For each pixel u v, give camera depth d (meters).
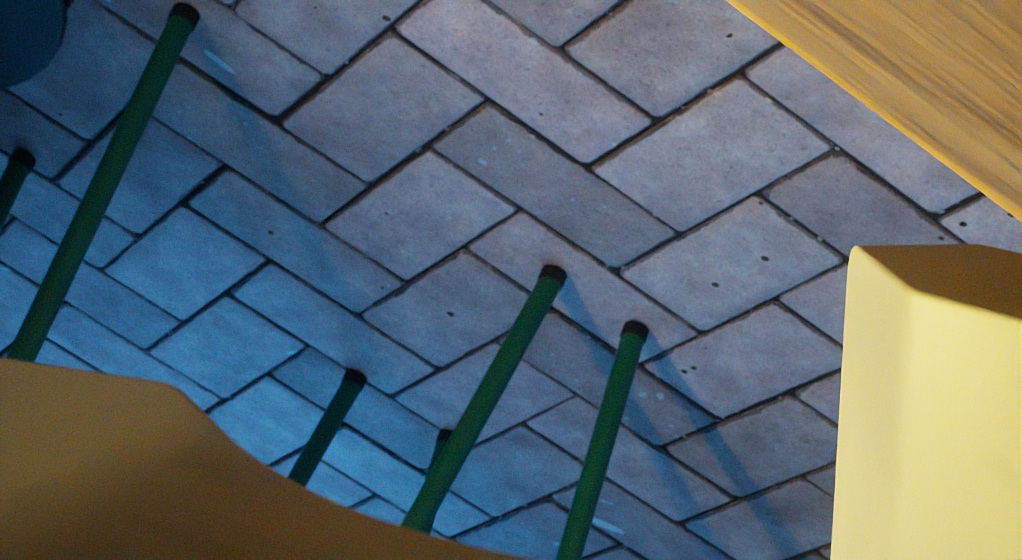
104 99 2.034
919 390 0.172
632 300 2.013
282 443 2.495
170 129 2.042
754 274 1.915
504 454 2.339
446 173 1.946
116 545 0.125
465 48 1.792
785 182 1.795
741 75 1.708
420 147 1.935
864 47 0.244
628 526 2.378
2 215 2.120
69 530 0.128
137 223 2.200
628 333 2.032
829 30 0.244
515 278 2.051
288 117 1.960
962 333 0.165
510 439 2.308
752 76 1.701
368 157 1.967
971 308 0.164
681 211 1.874
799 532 2.264
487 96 1.841
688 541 2.360
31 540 0.127
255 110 1.969
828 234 1.831
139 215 2.186
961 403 0.167
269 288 2.219
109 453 0.141
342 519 0.126
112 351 2.449
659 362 2.087
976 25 0.235
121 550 0.124
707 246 1.905
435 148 1.921
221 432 0.142
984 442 0.165
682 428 2.170
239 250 2.178
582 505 1.947
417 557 0.122
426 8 1.767
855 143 1.725
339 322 2.227
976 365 0.164
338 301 2.194
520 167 1.902
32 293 2.399
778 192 1.808
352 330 2.232
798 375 2.023
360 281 2.147
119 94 2.019
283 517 0.127
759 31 1.654
